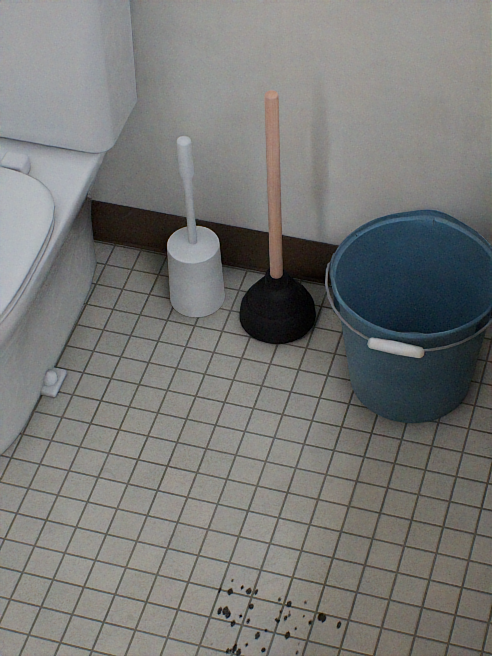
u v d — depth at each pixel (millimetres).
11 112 2600
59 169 2606
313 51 2585
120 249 3045
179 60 2682
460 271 2742
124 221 3006
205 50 2649
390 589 2526
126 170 2911
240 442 2729
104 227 3035
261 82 2665
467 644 2456
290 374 2826
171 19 2622
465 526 2600
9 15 2443
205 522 2622
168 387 2815
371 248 2729
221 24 2599
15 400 2691
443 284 2784
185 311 2916
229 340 2883
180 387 2814
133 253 3037
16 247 2424
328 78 2617
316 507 2635
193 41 2643
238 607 2513
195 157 2836
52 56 2481
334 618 2494
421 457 2695
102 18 2442
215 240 2854
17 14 2437
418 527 2602
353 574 2546
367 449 2710
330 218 2850
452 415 2753
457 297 2779
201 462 2704
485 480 2660
